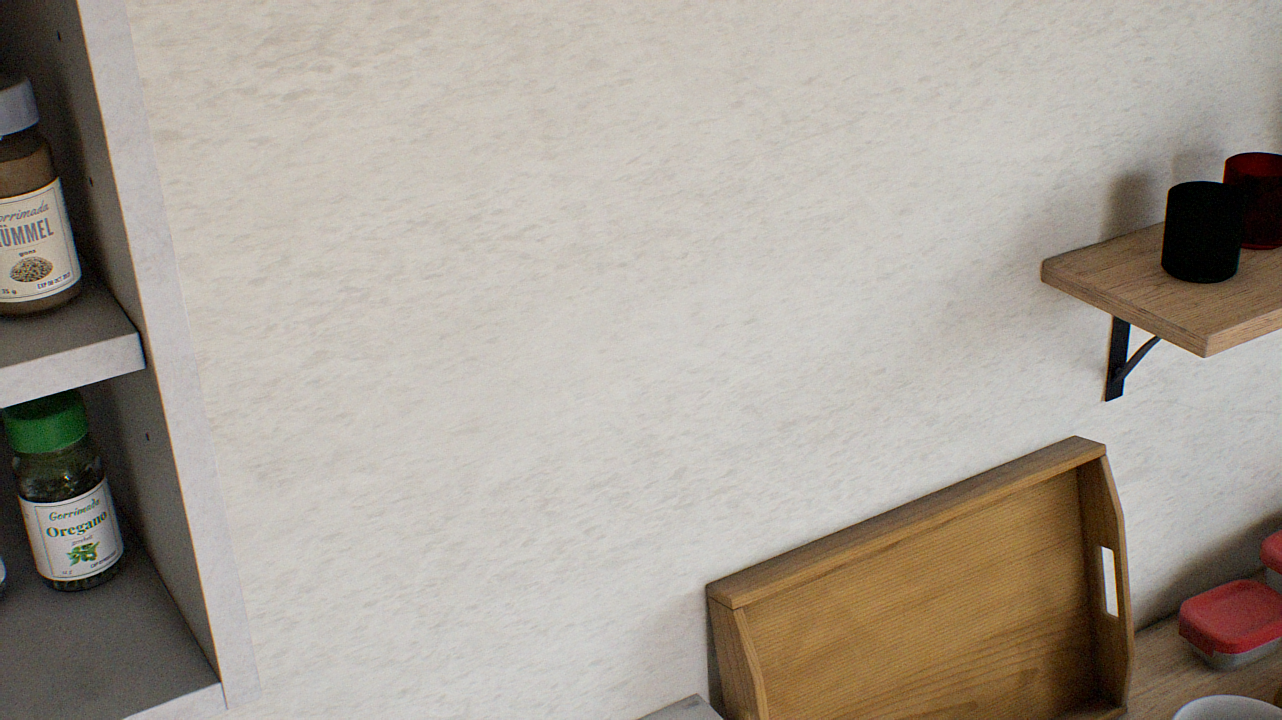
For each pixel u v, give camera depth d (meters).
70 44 0.627
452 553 1.244
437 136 1.098
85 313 0.686
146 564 0.832
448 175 1.115
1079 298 1.454
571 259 1.199
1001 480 1.531
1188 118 1.524
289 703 1.215
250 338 1.080
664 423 1.312
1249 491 1.837
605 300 1.231
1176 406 1.694
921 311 1.426
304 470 1.143
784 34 1.226
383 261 1.113
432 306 1.148
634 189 1.205
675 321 1.276
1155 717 1.671
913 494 1.517
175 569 0.770
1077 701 1.674
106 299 0.698
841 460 1.444
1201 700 1.596
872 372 1.422
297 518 1.155
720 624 1.403
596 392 1.260
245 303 1.069
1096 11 1.401
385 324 1.133
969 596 1.567
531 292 1.190
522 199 1.155
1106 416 1.634
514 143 1.133
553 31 1.116
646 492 1.330
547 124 1.142
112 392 0.790
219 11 0.984
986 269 1.451
